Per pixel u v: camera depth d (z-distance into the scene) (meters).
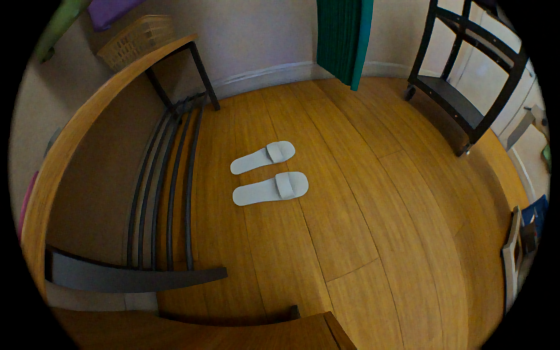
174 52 0.446
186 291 0.297
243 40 0.608
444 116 0.636
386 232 0.353
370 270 0.301
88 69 0.148
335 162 0.514
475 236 0.217
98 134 0.241
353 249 0.345
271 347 0.110
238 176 0.519
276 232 0.400
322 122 0.638
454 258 0.221
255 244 0.385
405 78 0.959
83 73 0.132
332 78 0.900
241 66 0.732
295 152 0.555
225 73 0.739
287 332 0.150
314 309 0.265
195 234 0.407
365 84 0.845
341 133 0.591
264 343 0.122
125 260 0.235
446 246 0.261
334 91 0.791
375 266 0.304
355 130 0.595
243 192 0.478
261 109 0.735
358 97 0.746
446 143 0.504
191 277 0.199
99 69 0.198
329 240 0.371
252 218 0.430
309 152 0.549
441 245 0.271
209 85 0.648
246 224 0.420
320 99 0.746
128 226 0.302
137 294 0.205
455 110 0.380
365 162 0.500
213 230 0.414
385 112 0.660
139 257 0.231
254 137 0.621
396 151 0.512
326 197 0.445
